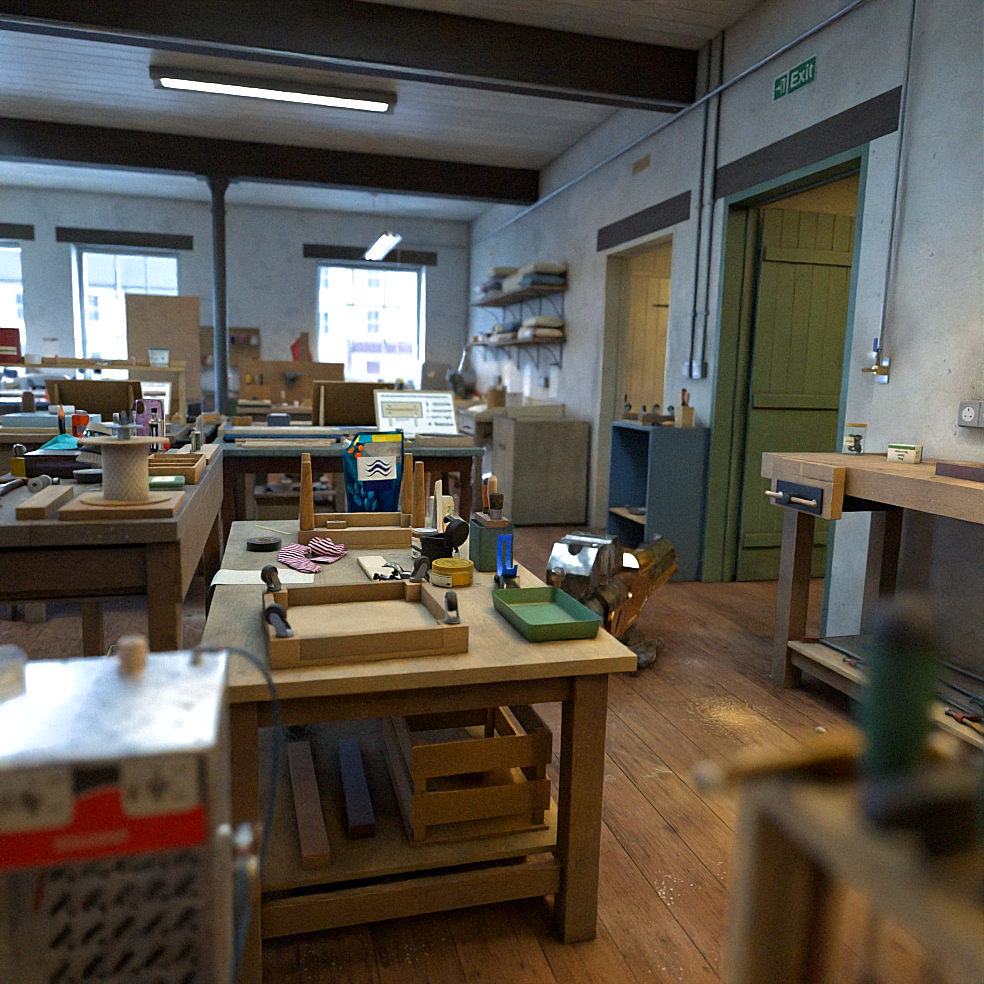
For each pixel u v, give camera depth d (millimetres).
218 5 3825
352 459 2652
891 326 3120
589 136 6036
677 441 4377
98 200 8586
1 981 778
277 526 2651
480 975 1515
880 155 3164
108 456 1389
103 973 887
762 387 4396
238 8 3849
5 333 3755
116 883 824
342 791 1830
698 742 2517
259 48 3870
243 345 9087
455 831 1666
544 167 7032
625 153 5429
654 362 6986
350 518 2604
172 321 6192
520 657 1472
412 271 9840
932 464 2680
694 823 2055
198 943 839
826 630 3510
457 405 7859
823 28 3479
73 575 1361
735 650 3391
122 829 641
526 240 7553
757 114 3957
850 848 342
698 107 4500
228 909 839
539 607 1790
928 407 2949
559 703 2792
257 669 1379
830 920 406
